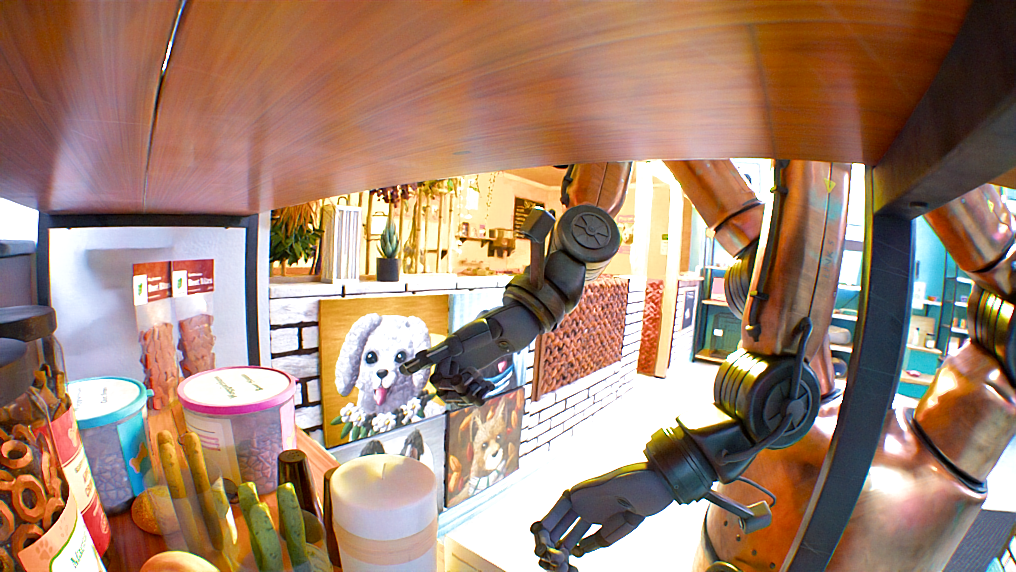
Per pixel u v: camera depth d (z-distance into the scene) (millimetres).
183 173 268
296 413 1037
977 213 162
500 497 1838
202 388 408
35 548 75
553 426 2173
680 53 93
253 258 774
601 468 2180
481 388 349
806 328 220
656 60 100
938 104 52
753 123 131
